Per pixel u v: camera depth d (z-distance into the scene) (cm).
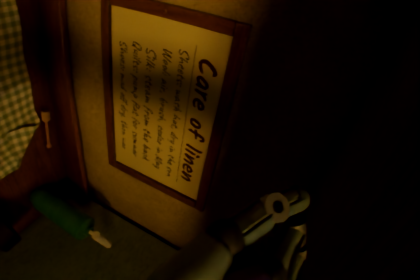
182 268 9.9
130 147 54.0
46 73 51.0
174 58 39.0
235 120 40.7
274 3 30.4
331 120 34.2
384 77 23.9
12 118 46.8
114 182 65.3
